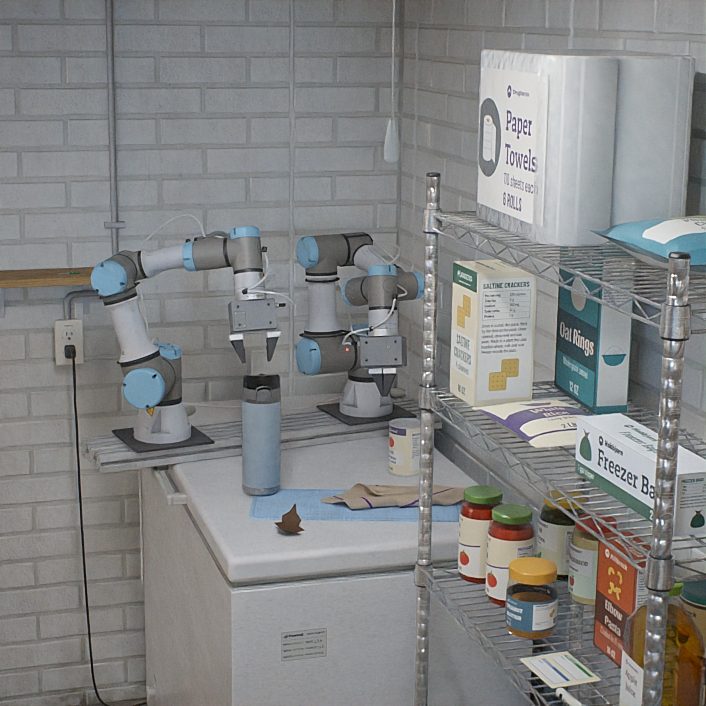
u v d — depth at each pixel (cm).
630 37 262.7
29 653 389.5
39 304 369.9
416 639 276.3
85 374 377.2
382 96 383.3
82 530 372.5
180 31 364.9
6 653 387.7
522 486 320.6
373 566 281.1
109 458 320.7
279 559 275.2
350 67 379.2
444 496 301.5
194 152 372.5
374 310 316.3
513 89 229.0
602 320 245.5
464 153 343.4
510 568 241.9
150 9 361.6
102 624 393.5
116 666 397.3
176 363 327.2
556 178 219.0
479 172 246.6
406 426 320.6
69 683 394.5
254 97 373.8
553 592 245.5
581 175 218.2
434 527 290.2
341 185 385.4
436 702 291.6
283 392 393.6
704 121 238.8
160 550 356.4
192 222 376.3
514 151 229.8
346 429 346.3
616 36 267.8
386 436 351.3
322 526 290.0
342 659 283.5
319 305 341.8
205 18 365.9
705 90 239.0
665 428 179.4
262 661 278.7
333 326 342.7
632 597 225.9
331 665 283.1
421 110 370.6
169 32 364.1
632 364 267.7
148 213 372.6
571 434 227.1
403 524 291.7
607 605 234.0
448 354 361.1
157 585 364.4
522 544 251.2
